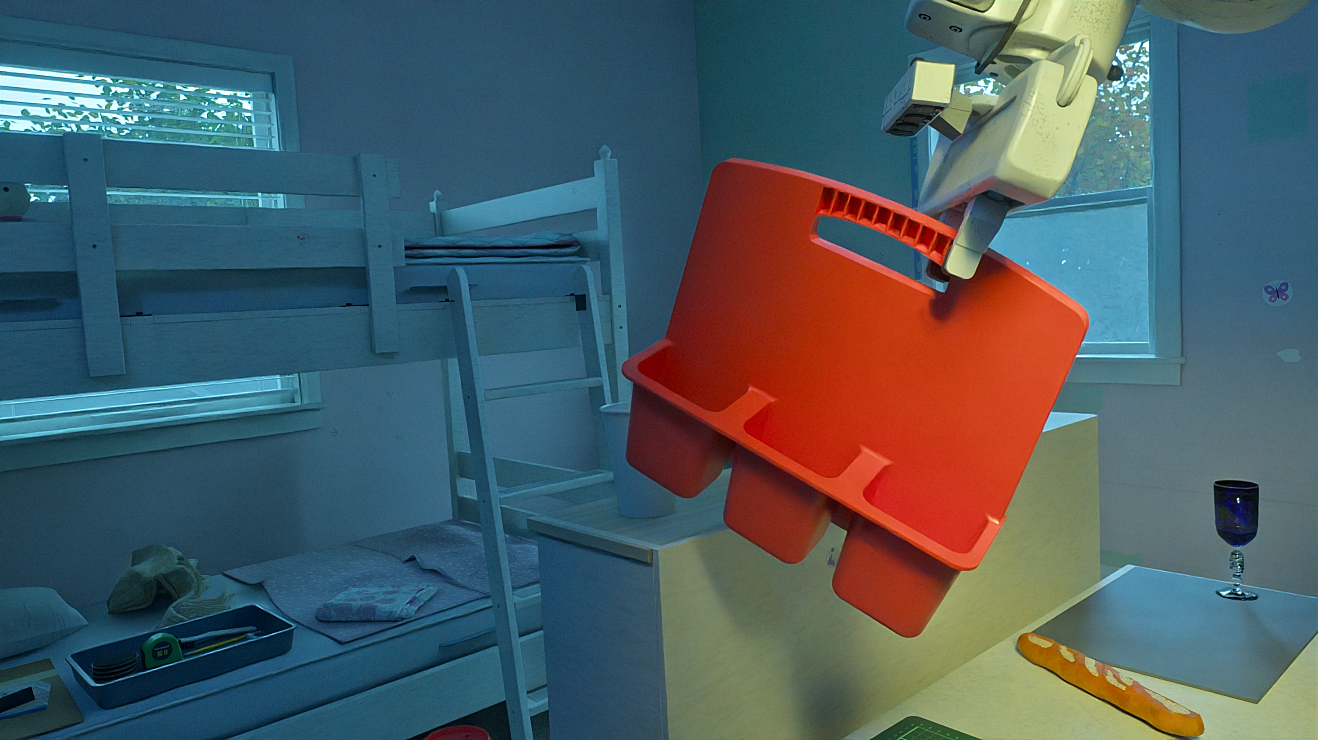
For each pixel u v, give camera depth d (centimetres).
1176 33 299.2
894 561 62.0
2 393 158.5
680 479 71.6
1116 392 325.8
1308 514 285.2
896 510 66.9
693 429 68.4
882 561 62.6
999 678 99.7
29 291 164.8
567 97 413.6
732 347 70.2
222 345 182.8
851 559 64.3
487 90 385.1
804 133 420.7
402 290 214.2
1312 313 279.6
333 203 341.0
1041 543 125.9
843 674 95.0
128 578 236.9
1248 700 91.1
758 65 437.8
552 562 89.2
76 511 286.8
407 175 361.0
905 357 61.8
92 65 287.1
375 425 353.9
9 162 158.5
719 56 456.5
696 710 80.2
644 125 445.5
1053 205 343.8
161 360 175.4
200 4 308.5
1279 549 292.1
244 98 320.4
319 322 196.1
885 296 60.9
